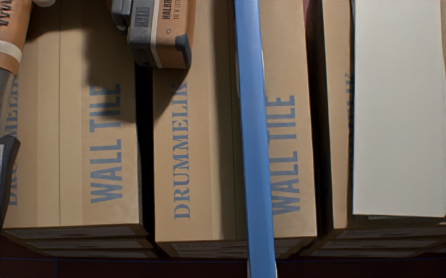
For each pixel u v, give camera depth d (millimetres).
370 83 825
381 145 809
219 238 803
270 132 829
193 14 836
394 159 806
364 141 810
